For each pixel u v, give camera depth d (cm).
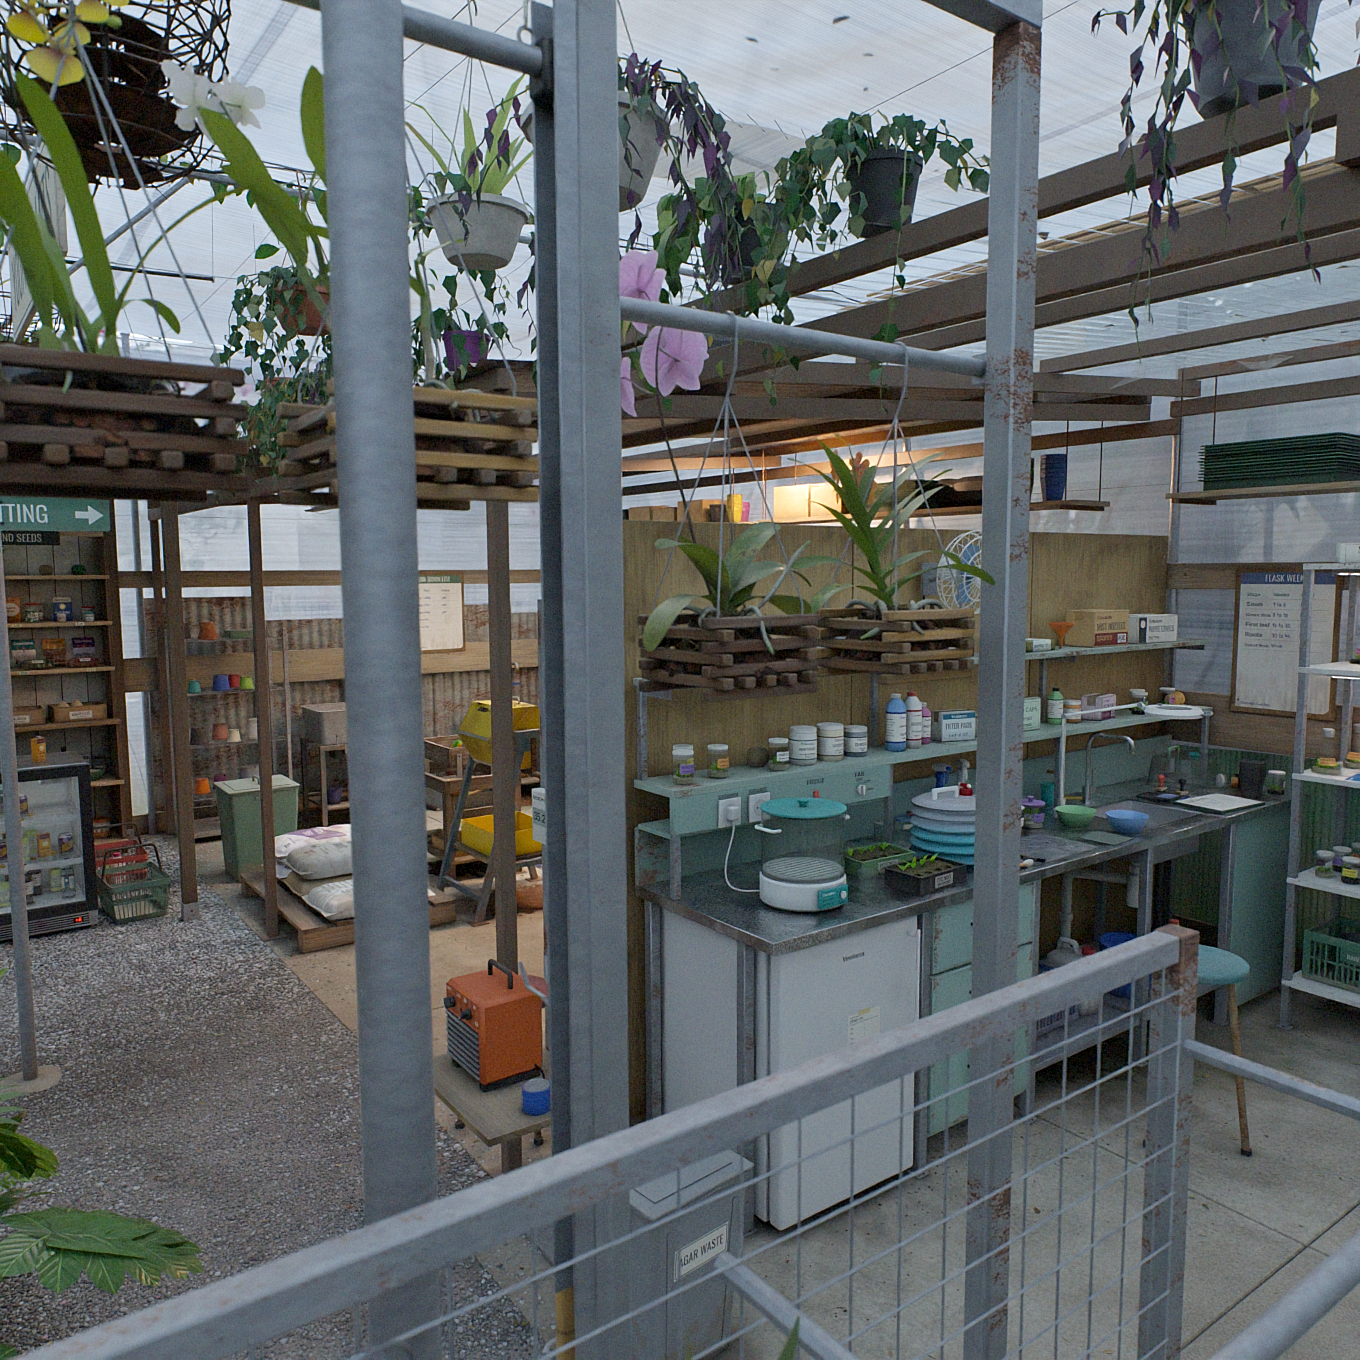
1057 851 361.6
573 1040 100.2
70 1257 206.9
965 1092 331.1
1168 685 498.1
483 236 227.7
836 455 126.0
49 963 504.0
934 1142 341.4
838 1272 278.4
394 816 66.9
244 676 737.5
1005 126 129.5
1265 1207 305.7
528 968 493.3
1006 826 137.2
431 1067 70.8
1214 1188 315.2
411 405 66.5
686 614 117.5
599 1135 102.8
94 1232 216.1
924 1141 321.7
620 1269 105.6
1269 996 456.4
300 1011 447.0
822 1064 73.5
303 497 89.6
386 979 67.8
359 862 67.5
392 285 64.2
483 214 225.9
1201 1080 381.8
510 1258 284.6
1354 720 439.1
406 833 67.5
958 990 325.1
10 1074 392.0
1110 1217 301.4
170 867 667.7
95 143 145.8
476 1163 331.7
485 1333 257.4
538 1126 255.0
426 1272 55.3
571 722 97.4
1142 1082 380.5
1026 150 129.1
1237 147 142.4
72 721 679.9
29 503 370.4
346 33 62.1
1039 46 129.1
